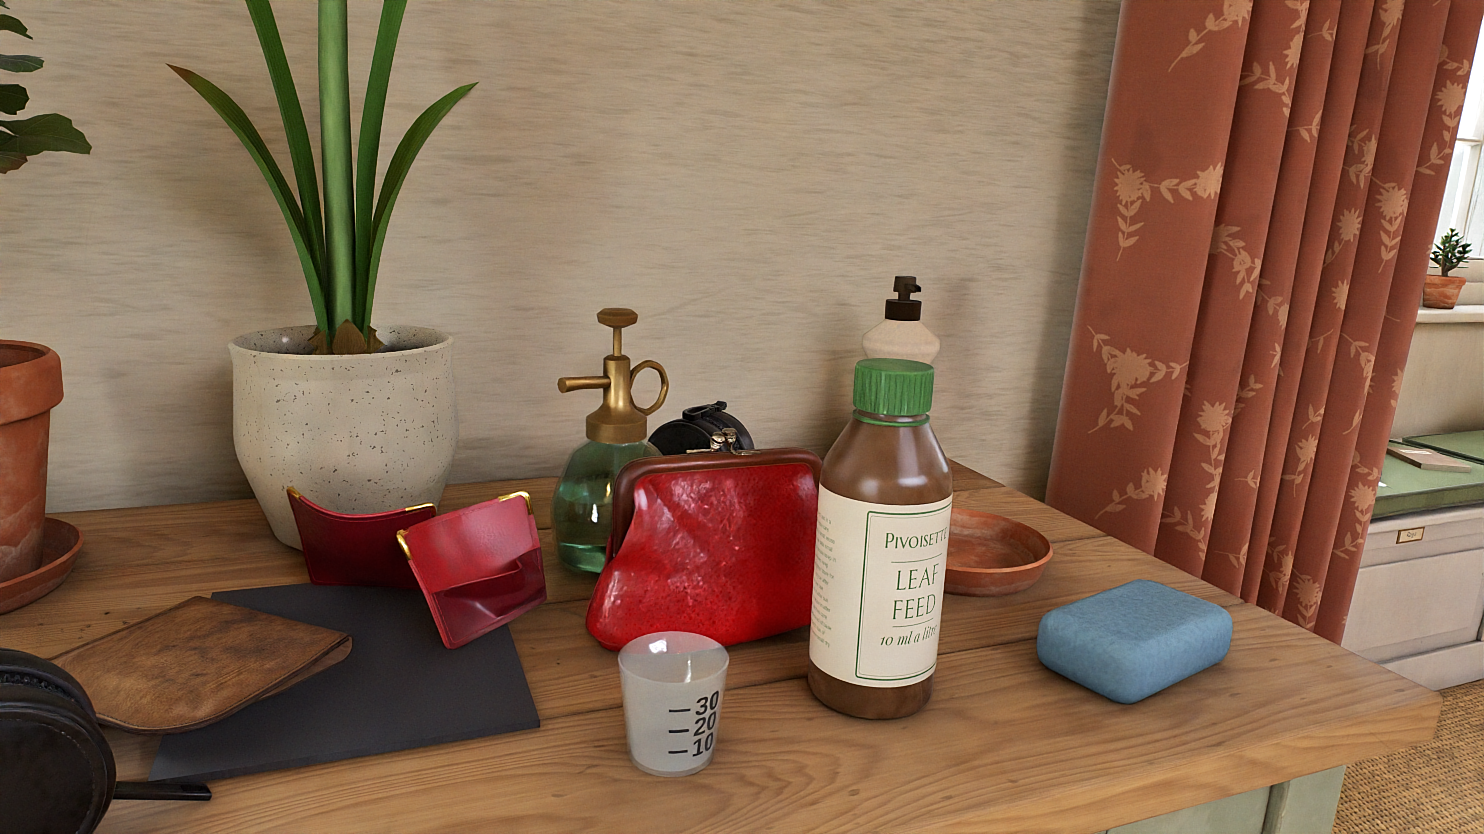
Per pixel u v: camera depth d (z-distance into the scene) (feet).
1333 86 2.853
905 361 1.461
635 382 2.739
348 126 1.955
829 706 1.492
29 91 2.068
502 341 2.574
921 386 1.392
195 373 2.321
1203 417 2.991
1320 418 3.113
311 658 1.473
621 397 1.947
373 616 1.719
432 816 1.209
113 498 2.318
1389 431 3.321
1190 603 1.677
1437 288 7.852
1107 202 2.940
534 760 1.337
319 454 1.882
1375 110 2.872
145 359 2.274
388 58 1.947
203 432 2.358
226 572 1.920
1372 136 2.889
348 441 1.892
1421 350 8.217
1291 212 2.878
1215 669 1.674
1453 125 3.040
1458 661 6.862
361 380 1.885
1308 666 1.696
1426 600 6.573
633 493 1.590
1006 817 1.283
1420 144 2.967
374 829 1.180
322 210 2.339
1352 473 3.412
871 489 1.380
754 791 1.287
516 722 1.400
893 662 1.437
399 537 1.582
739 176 2.707
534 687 1.533
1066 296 3.224
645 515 1.592
